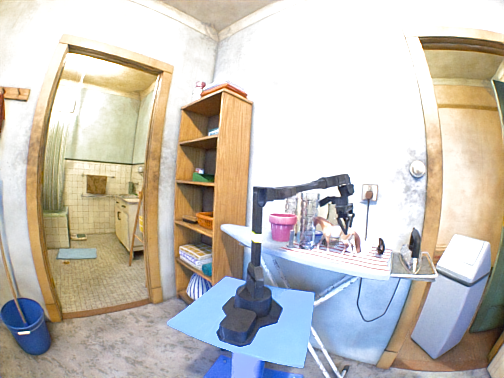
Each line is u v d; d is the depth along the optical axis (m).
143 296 1.510
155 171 1.488
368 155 0.964
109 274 1.730
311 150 1.192
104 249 2.363
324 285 1.074
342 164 1.062
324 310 1.049
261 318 0.567
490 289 0.542
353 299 0.943
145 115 3.197
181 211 1.660
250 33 1.587
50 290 0.761
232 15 1.527
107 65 2.159
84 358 0.567
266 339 0.469
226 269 1.345
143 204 1.465
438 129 0.688
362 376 0.676
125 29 1.123
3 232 0.535
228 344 0.438
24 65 0.555
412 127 0.798
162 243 1.557
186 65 1.639
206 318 0.553
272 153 1.381
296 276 1.204
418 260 0.520
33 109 0.707
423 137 0.759
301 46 1.240
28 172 0.718
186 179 1.692
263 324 0.533
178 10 1.389
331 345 0.970
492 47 0.344
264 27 1.477
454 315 0.571
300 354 0.397
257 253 0.609
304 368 0.847
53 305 0.744
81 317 0.919
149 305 1.395
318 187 0.675
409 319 0.684
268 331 0.507
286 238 0.935
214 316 0.571
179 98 1.627
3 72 0.416
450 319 0.588
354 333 0.893
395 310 0.766
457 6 0.418
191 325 0.504
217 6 1.392
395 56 0.821
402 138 0.838
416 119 0.780
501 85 0.518
